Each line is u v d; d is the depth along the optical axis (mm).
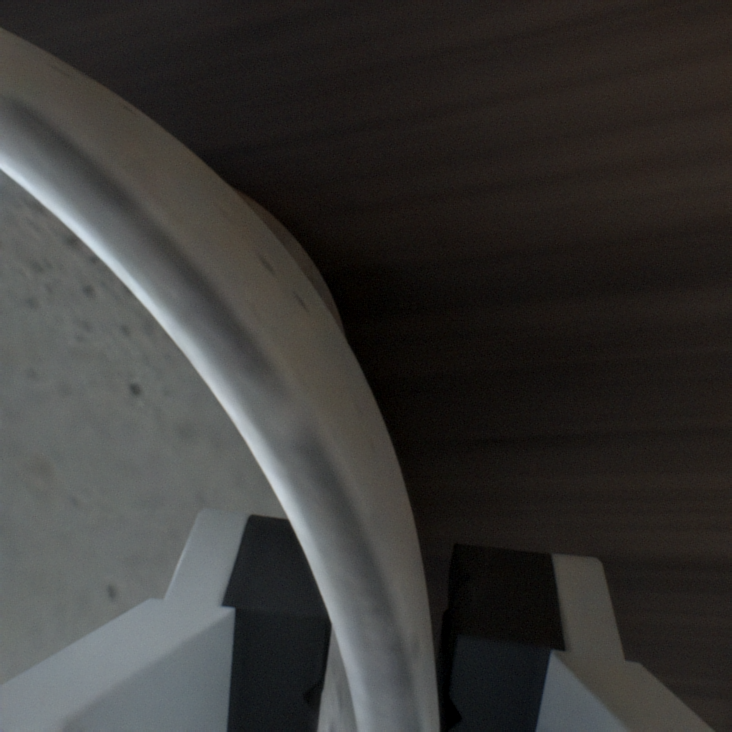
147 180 76
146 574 155
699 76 123
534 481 152
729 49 121
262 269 84
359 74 138
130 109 92
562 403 146
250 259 82
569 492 151
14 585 161
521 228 138
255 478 140
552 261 138
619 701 90
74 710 82
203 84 147
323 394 79
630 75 126
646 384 140
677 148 127
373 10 134
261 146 147
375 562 79
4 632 159
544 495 153
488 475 155
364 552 78
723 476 141
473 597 101
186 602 96
